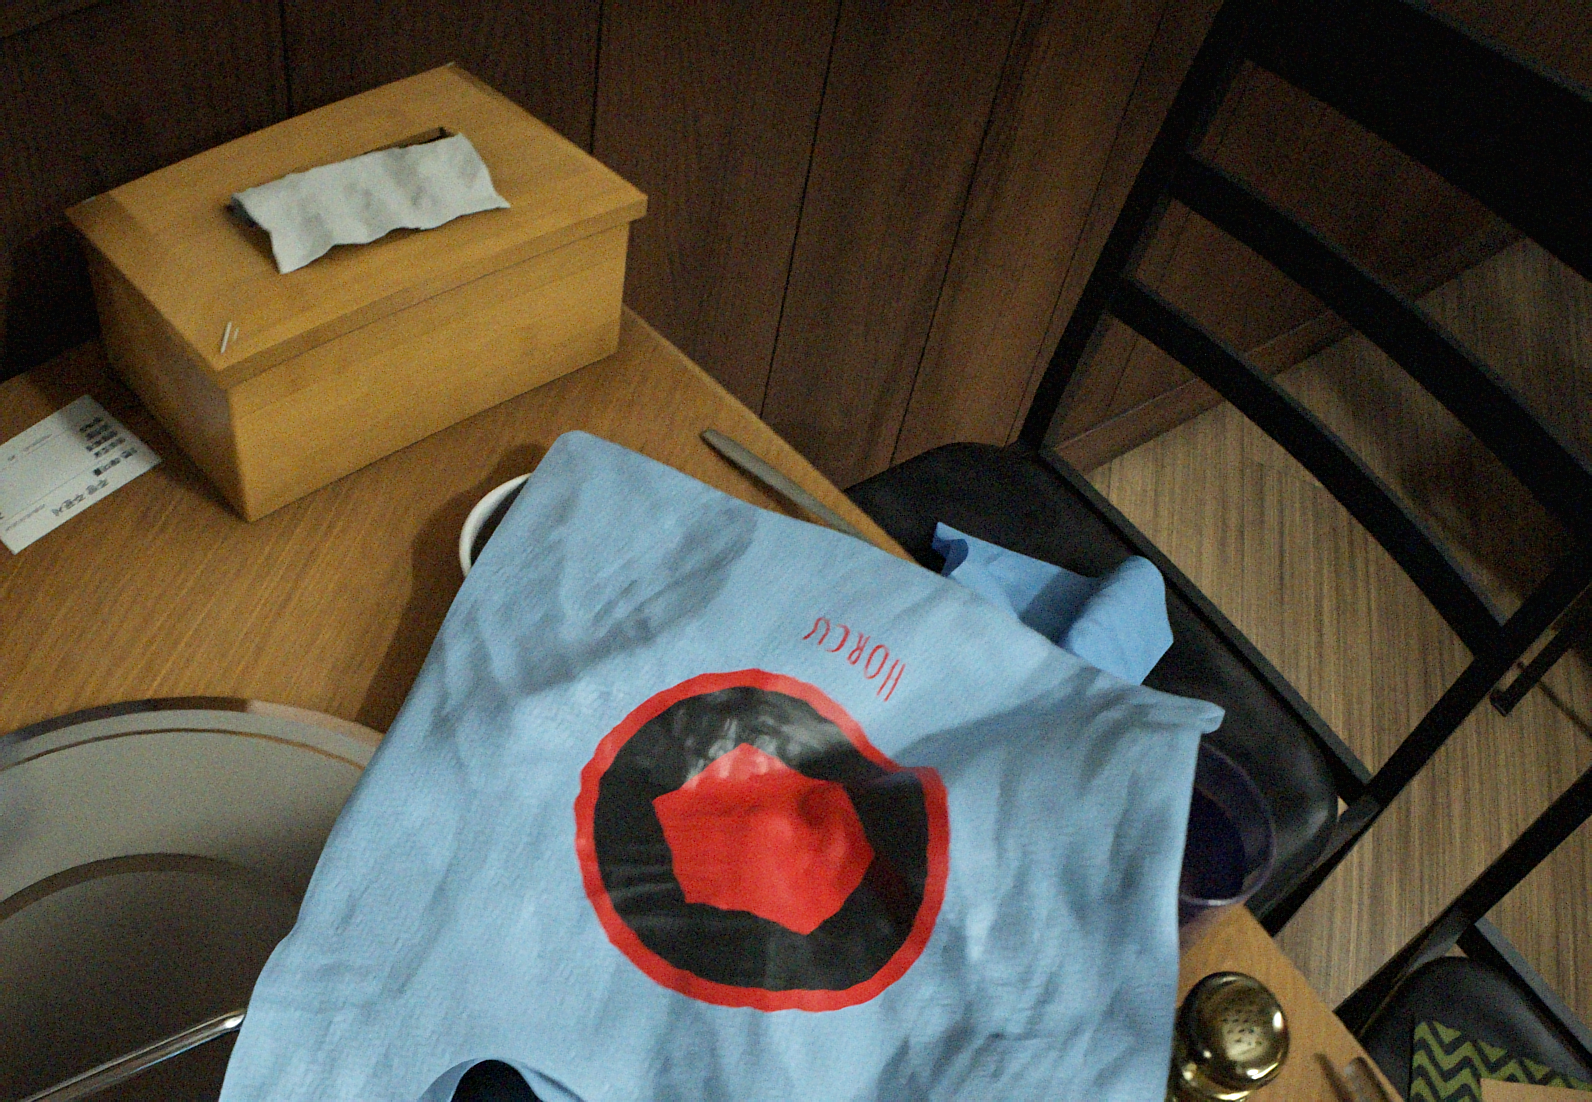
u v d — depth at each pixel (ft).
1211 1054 1.556
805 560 1.923
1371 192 4.867
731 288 3.268
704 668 1.791
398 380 1.999
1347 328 5.839
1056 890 1.610
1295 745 3.065
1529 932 4.652
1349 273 2.650
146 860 1.797
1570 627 4.624
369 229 1.817
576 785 1.778
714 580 1.881
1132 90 3.438
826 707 1.812
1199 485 5.423
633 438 2.155
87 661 1.967
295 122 1.950
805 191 3.101
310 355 1.856
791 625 1.831
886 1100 1.602
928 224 3.471
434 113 1.963
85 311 2.274
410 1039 1.624
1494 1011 2.814
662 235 2.973
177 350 1.887
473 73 2.306
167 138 2.071
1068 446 5.081
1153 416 5.323
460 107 1.972
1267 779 3.020
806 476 2.137
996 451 3.378
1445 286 6.170
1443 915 3.163
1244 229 2.785
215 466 2.037
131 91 1.955
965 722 1.877
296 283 1.784
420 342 1.959
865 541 2.025
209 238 1.826
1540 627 2.615
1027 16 2.959
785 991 1.637
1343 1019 3.776
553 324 2.088
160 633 1.987
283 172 1.893
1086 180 3.689
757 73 2.678
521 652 1.858
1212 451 5.516
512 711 1.774
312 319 1.796
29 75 1.830
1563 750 5.000
